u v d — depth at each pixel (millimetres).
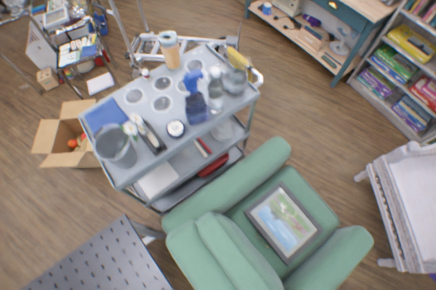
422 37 1509
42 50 1856
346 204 1626
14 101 2016
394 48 1541
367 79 1921
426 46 1465
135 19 2514
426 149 1193
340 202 1633
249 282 685
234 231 784
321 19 2226
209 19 2497
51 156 1425
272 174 1294
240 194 1090
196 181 1500
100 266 783
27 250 1451
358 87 2042
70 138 1706
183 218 1004
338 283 895
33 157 1760
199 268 741
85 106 1600
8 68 2216
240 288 702
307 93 2051
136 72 1971
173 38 873
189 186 1486
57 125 1548
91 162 1632
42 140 1478
